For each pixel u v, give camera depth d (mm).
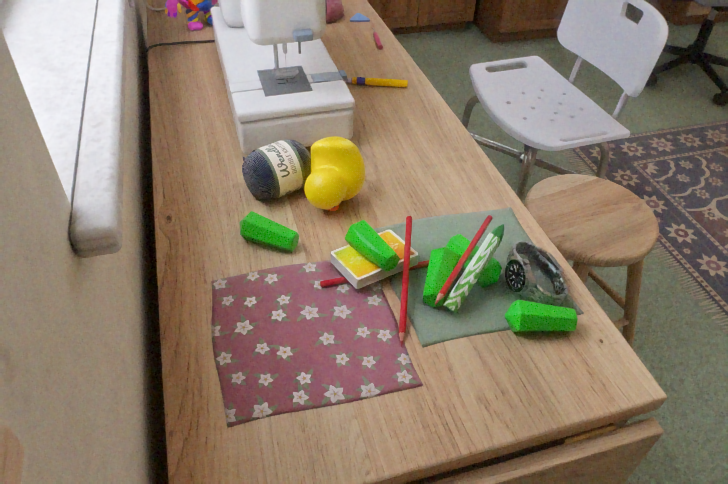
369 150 907
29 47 641
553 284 702
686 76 2759
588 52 1808
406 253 697
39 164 385
